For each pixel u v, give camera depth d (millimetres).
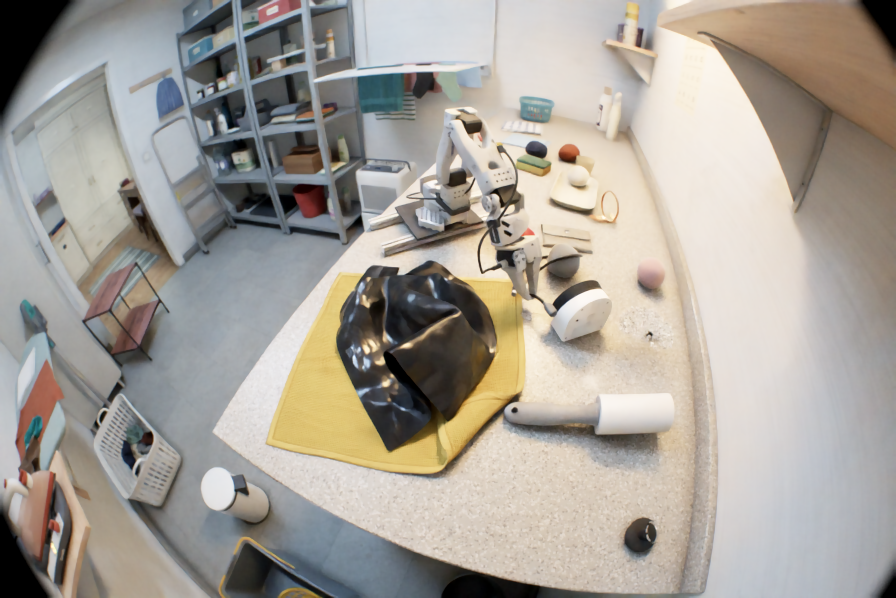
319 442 375
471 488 347
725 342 382
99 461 756
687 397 417
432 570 907
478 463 368
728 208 417
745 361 317
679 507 306
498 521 319
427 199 607
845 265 144
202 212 2149
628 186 901
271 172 1888
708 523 252
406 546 296
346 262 616
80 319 1002
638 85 1195
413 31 1316
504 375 452
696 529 267
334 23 1320
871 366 97
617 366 461
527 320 514
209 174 1973
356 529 997
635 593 238
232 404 399
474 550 295
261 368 446
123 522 551
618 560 272
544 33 1164
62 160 1141
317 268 1983
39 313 532
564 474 355
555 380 448
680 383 435
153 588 367
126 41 617
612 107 1146
